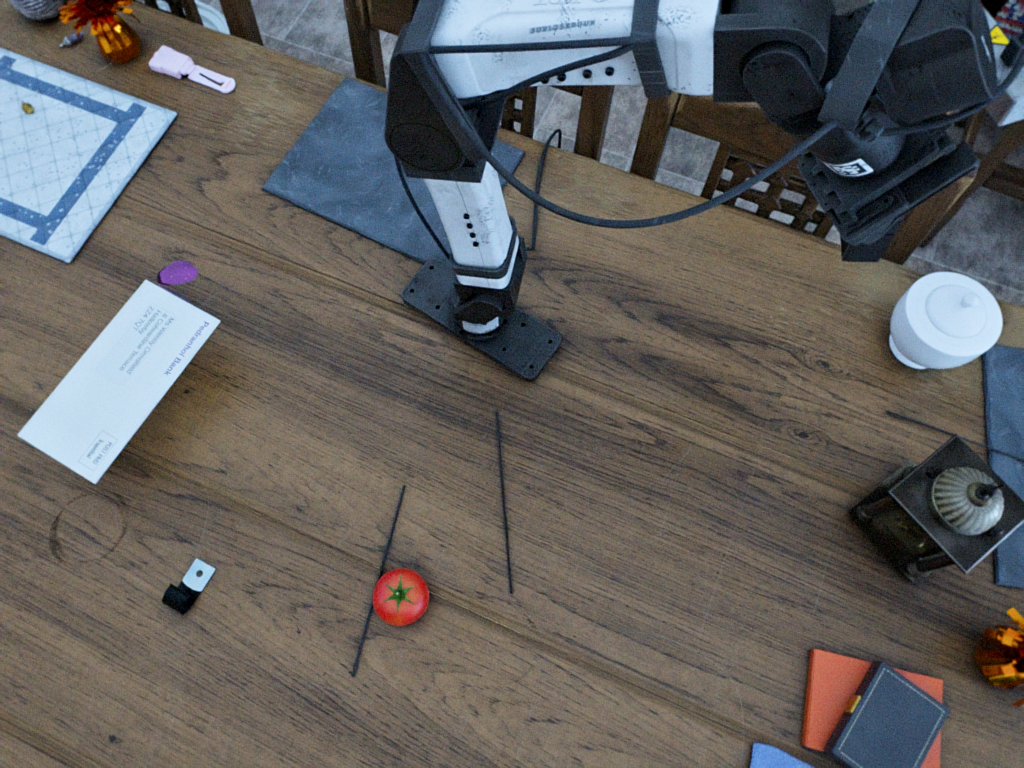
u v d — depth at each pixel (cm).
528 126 109.2
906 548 81.9
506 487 86.7
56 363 93.2
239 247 98.6
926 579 82.2
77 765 77.1
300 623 81.7
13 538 85.5
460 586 82.8
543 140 195.4
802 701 78.0
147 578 83.7
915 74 44.6
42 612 82.6
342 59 206.2
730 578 82.6
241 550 84.5
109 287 96.8
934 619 80.8
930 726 74.1
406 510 85.9
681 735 77.2
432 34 47.7
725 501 85.7
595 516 85.3
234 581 83.4
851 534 84.1
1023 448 86.7
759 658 79.7
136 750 77.6
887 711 74.6
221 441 89.2
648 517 85.1
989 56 44.8
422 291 94.0
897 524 78.1
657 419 89.3
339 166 102.2
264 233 99.3
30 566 84.4
